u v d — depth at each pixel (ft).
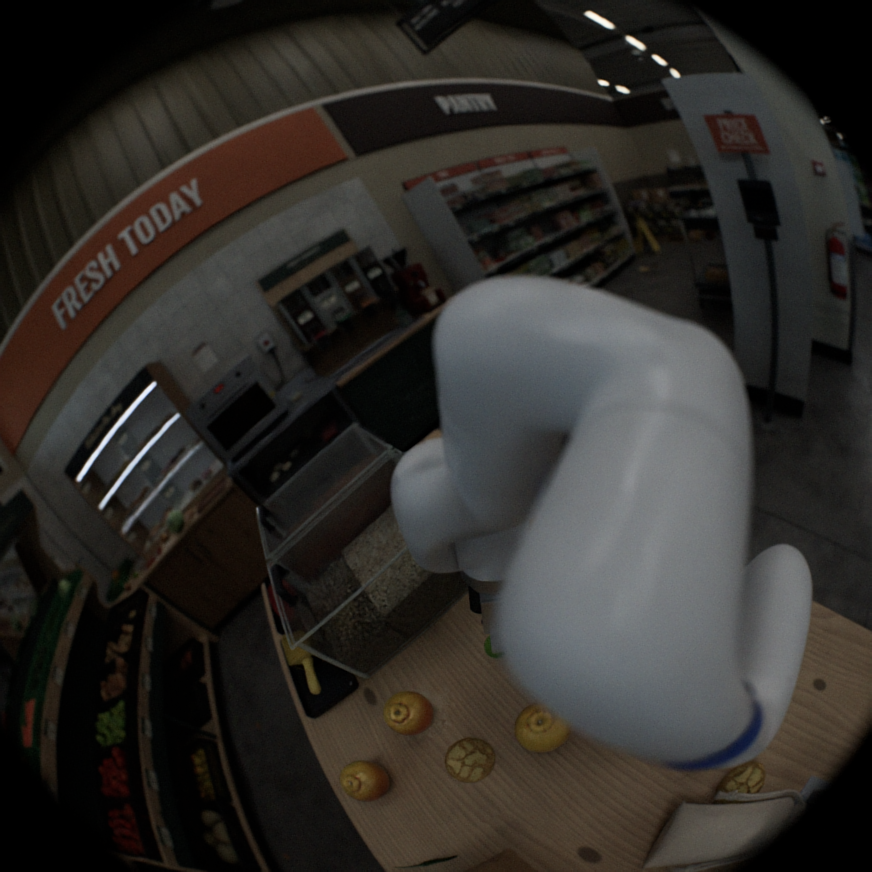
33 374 3.657
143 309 5.470
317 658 1.928
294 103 5.206
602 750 0.917
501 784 0.978
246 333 7.247
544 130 9.561
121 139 2.693
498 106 8.086
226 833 1.721
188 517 5.936
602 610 0.200
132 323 5.398
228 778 2.975
